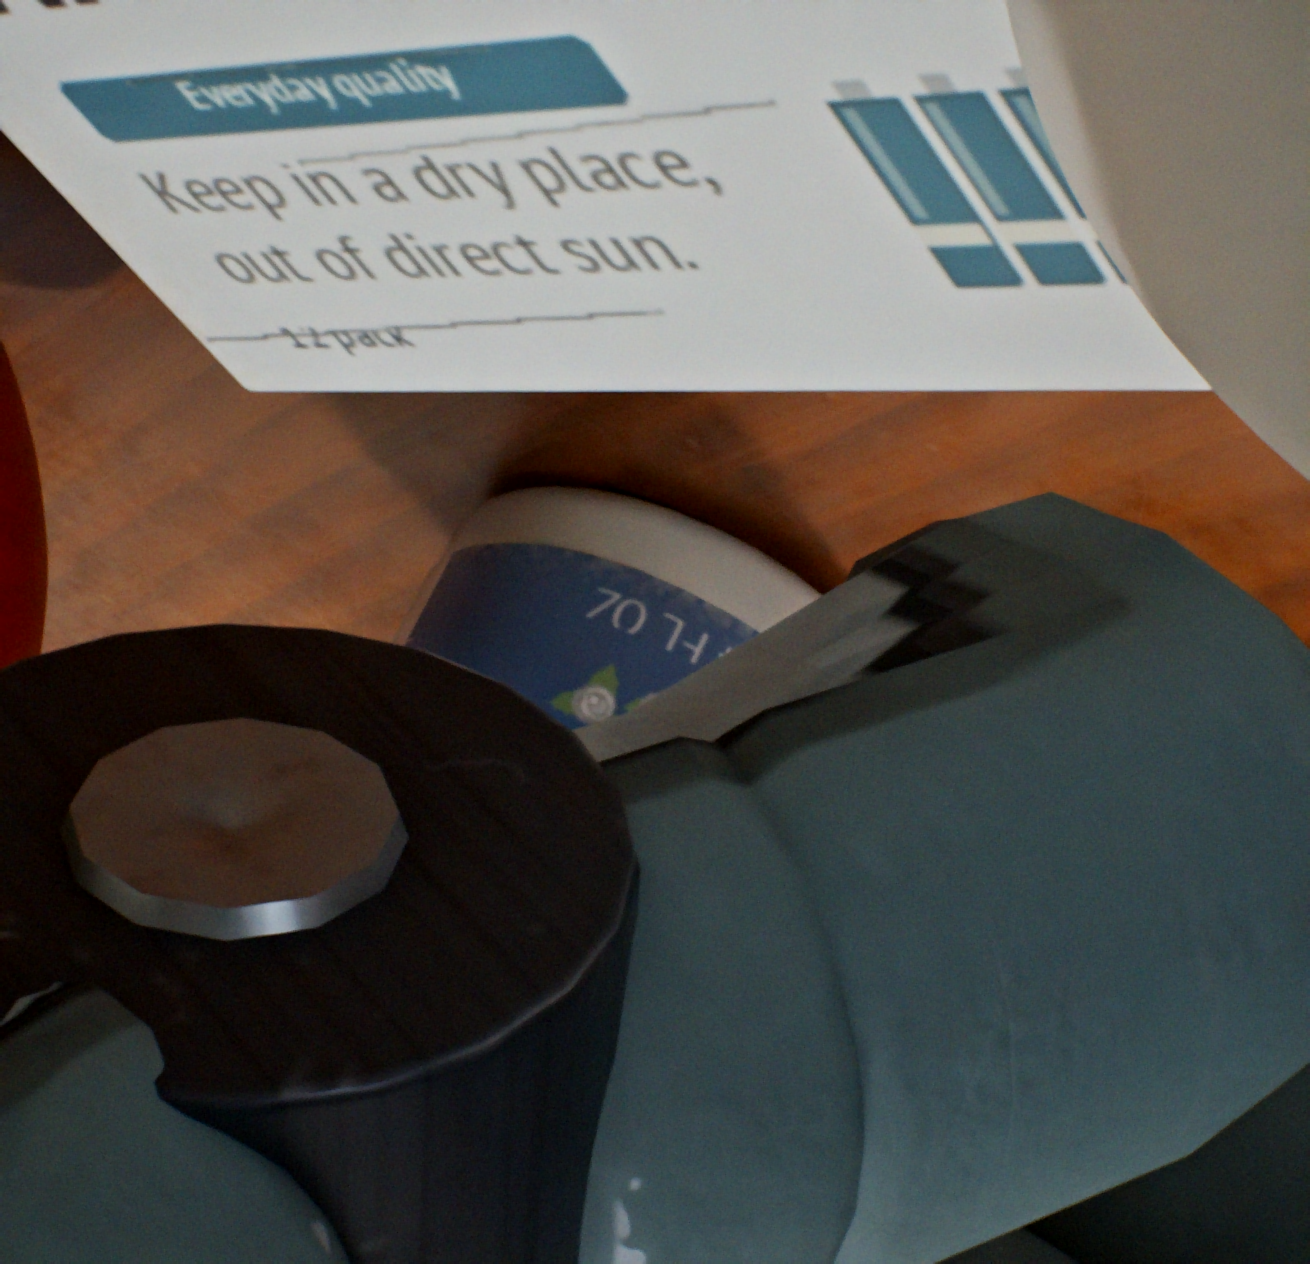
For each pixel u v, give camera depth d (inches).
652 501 10.94
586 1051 2.15
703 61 6.62
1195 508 9.59
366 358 8.28
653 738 2.49
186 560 12.97
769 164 6.83
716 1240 2.27
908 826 2.34
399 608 12.52
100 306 11.42
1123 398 9.26
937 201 6.69
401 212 7.61
